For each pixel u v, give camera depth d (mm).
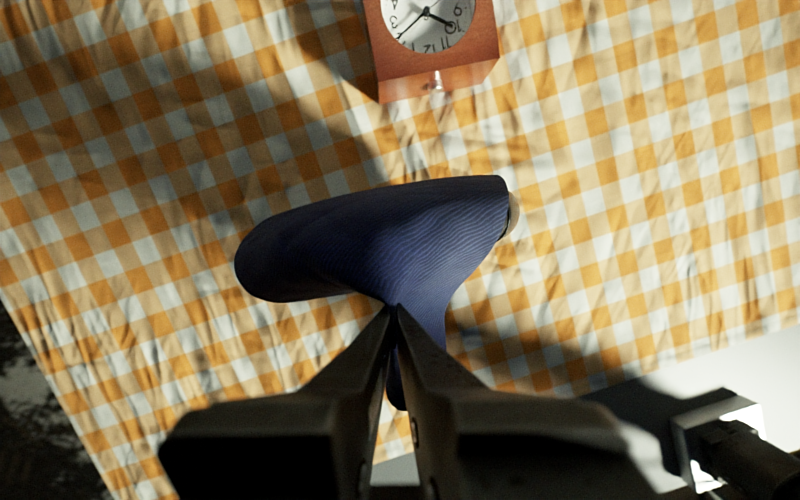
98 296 288
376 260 115
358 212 133
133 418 308
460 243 129
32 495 1317
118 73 260
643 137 283
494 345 309
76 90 261
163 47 258
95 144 268
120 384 302
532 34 266
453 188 139
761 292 310
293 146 274
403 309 116
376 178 280
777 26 272
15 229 277
